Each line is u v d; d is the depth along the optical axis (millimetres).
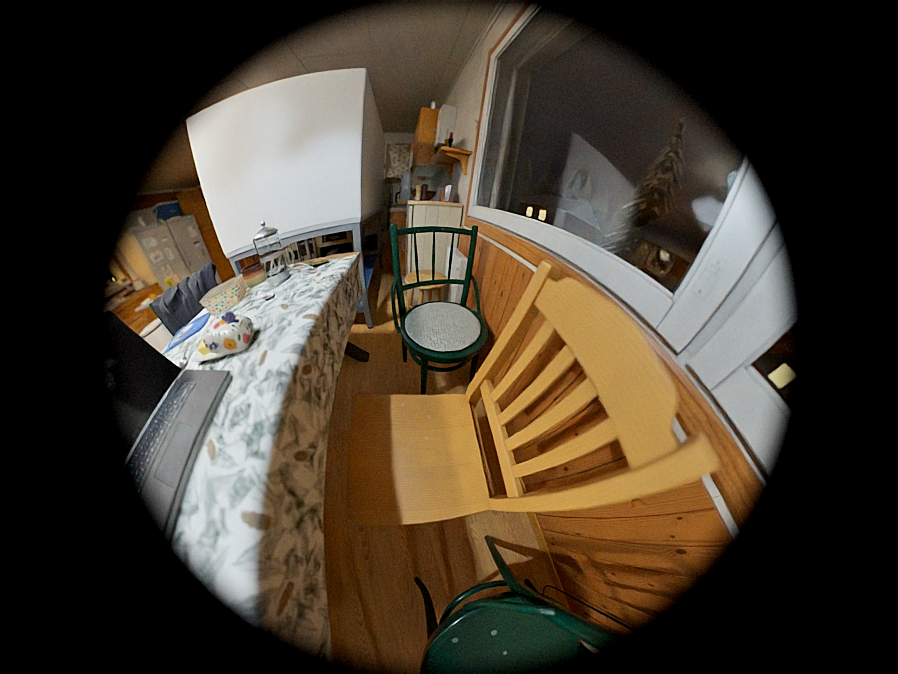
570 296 234
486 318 966
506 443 348
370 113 459
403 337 747
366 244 3246
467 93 535
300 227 707
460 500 337
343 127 397
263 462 117
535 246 528
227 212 388
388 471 375
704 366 100
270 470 119
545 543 391
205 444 85
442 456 428
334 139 430
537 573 308
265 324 303
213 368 176
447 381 1151
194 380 127
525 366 338
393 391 1049
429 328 773
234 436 120
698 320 109
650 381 107
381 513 284
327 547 329
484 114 474
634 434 110
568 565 243
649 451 87
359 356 1129
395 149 1988
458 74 473
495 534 491
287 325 310
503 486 685
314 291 421
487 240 854
